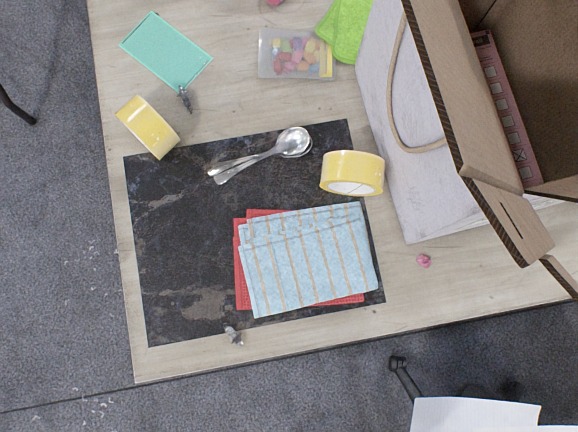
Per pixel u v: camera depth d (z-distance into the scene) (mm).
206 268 844
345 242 838
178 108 894
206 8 929
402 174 777
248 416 1529
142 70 905
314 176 876
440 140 576
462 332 1587
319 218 852
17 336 1555
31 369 1539
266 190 870
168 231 854
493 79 848
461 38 390
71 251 1605
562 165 775
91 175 1650
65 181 1644
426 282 849
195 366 817
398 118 728
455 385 1559
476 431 1093
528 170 821
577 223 873
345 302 830
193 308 832
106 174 1651
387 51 704
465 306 844
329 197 870
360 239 840
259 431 1522
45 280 1587
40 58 1718
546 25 729
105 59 907
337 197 871
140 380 811
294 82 907
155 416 1523
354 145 889
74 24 1743
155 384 1539
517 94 848
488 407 1107
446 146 583
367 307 840
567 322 1600
